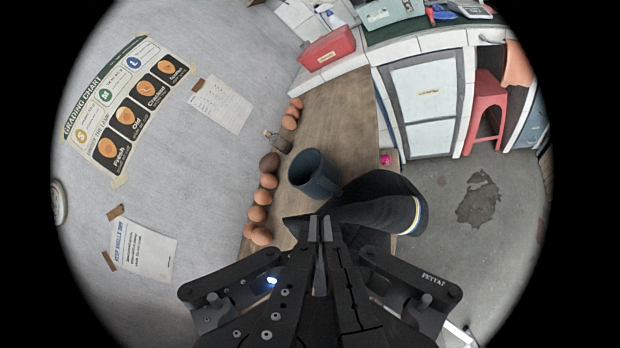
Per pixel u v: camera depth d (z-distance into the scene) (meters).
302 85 0.586
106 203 0.141
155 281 0.201
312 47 0.501
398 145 0.771
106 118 0.136
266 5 0.562
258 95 0.535
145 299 0.151
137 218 0.211
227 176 0.431
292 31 0.735
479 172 0.485
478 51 0.267
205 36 0.340
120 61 0.124
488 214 0.366
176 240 0.284
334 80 0.492
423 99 0.439
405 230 0.150
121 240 0.157
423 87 0.394
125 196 0.191
